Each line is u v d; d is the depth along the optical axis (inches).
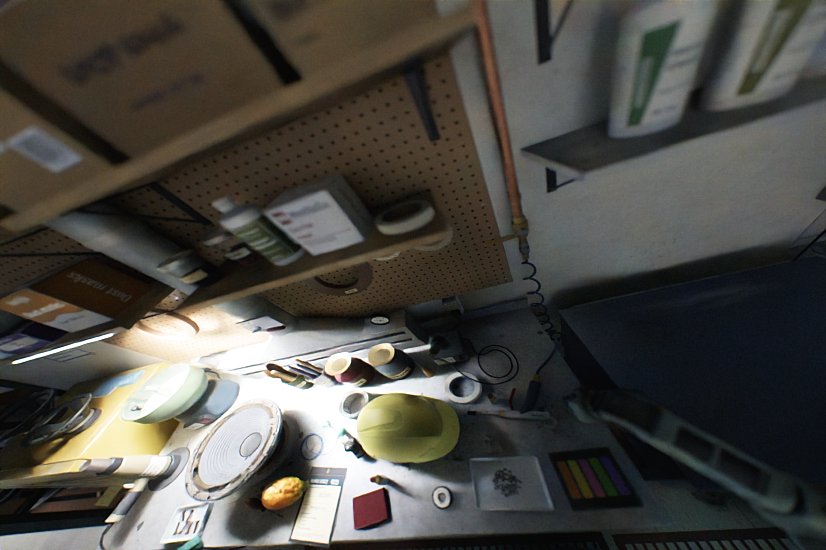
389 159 20.40
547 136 20.86
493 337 35.85
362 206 20.12
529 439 25.25
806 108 12.34
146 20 9.18
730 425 20.63
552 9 15.26
